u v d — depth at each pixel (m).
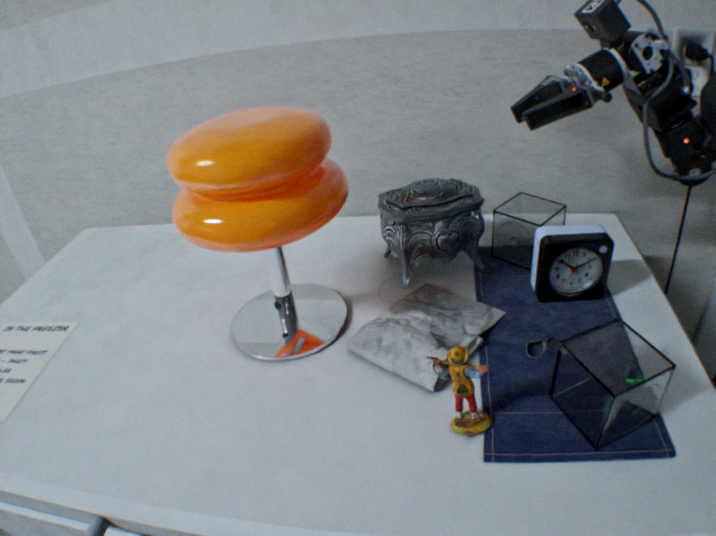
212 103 0.907
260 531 0.389
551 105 0.588
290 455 0.450
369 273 0.703
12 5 0.818
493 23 0.762
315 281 0.699
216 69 0.866
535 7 0.736
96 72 0.889
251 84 0.877
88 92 0.916
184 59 0.860
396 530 0.376
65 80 0.904
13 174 1.057
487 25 0.766
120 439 0.476
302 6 0.785
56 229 1.138
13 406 0.523
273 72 0.859
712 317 1.011
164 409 0.511
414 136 0.899
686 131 0.621
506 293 0.628
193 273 0.751
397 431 0.464
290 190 0.463
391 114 0.880
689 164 0.663
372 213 1.004
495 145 0.887
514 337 0.556
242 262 0.765
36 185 1.068
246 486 0.422
